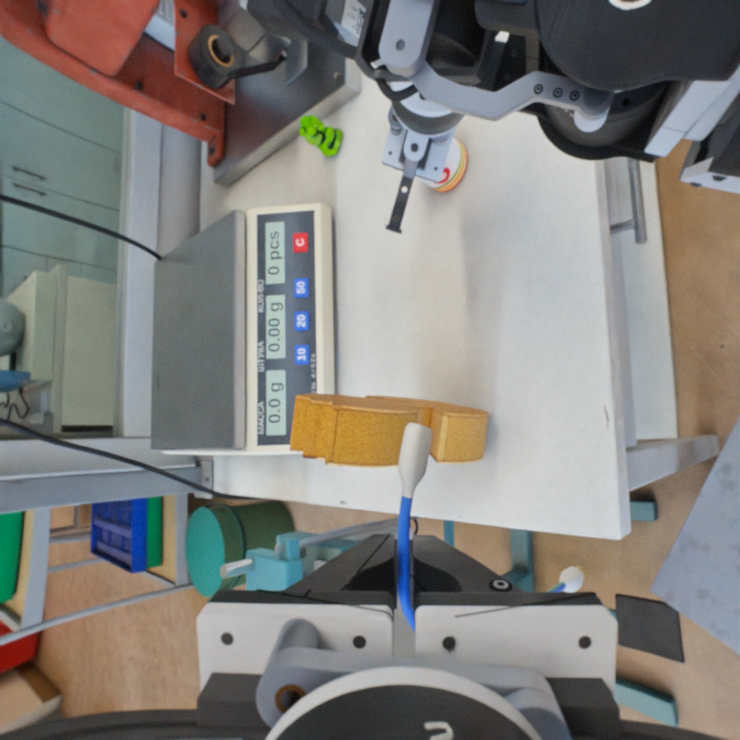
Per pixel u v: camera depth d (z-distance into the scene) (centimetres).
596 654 10.0
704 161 19.4
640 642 97.7
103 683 339.0
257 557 64.3
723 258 104.8
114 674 327.5
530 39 19.9
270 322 60.9
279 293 61.2
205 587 183.0
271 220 62.2
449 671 8.6
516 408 45.0
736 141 17.2
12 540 190.2
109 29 59.9
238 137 77.4
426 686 7.4
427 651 10.2
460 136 51.1
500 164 47.6
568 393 41.8
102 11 57.9
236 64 58.9
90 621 366.7
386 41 19.6
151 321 84.5
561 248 42.9
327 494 62.3
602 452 39.6
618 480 38.9
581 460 40.7
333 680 8.4
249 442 60.0
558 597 10.7
